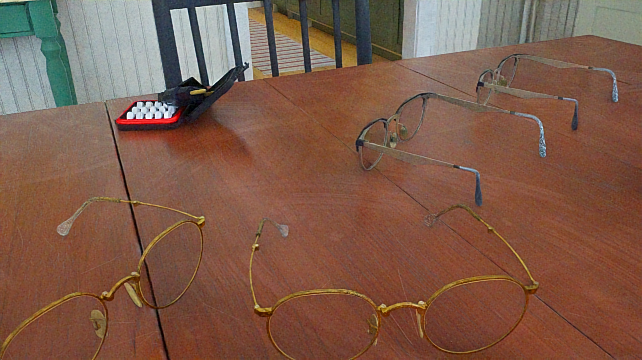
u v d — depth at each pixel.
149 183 0.435
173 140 0.518
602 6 2.214
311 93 0.644
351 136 0.518
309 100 0.620
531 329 0.276
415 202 0.398
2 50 2.207
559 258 0.331
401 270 0.323
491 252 0.338
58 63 1.773
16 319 0.290
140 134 0.534
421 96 0.502
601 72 0.701
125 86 2.462
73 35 2.291
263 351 0.265
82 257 0.342
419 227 0.366
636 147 0.481
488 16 3.131
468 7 3.048
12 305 0.301
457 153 0.477
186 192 0.420
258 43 4.347
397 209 0.389
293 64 3.719
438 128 0.532
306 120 0.560
